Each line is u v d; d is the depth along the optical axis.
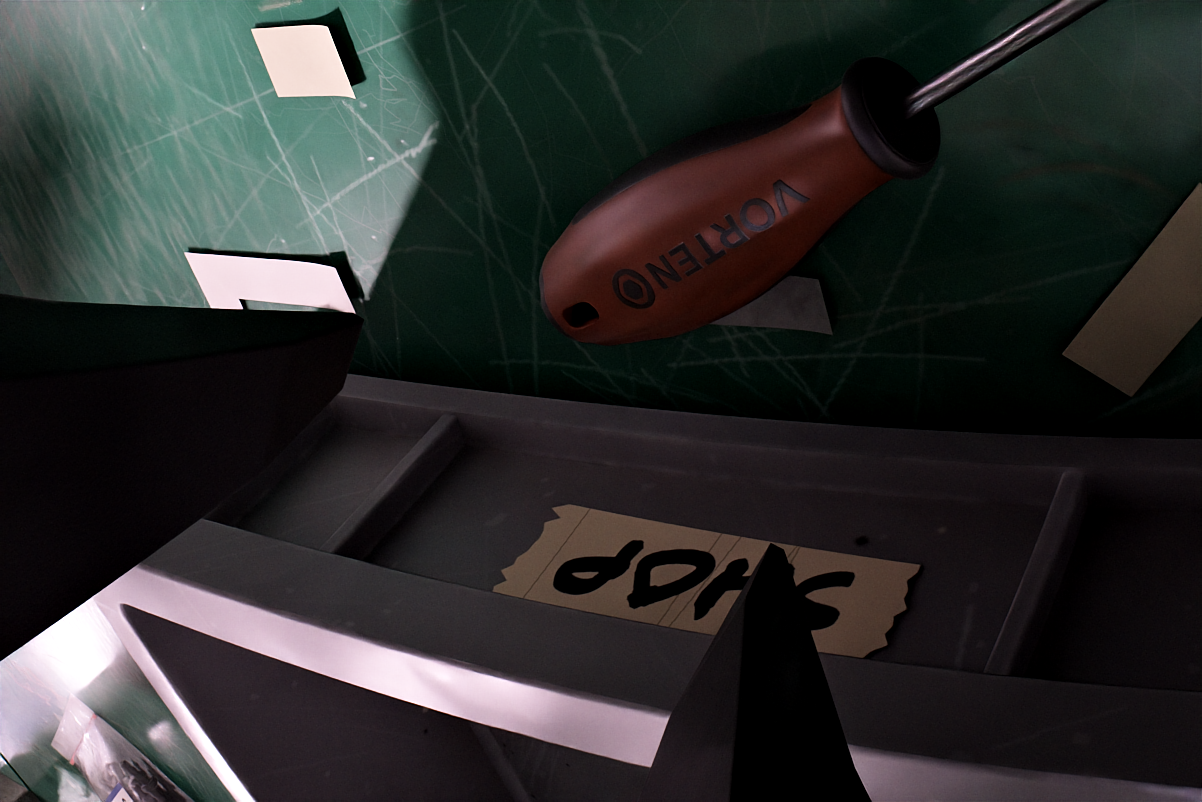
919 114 0.181
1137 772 0.132
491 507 0.247
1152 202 0.182
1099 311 0.194
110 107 0.308
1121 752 0.136
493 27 0.234
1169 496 0.185
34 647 0.551
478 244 0.261
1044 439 0.202
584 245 0.214
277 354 0.125
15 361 0.096
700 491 0.232
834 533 0.210
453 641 0.196
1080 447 0.197
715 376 0.243
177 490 0.121
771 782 0.082
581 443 0.250
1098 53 0.178
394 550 0.243
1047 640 0.172
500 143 0.246
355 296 0.289
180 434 0.117
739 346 0.237
